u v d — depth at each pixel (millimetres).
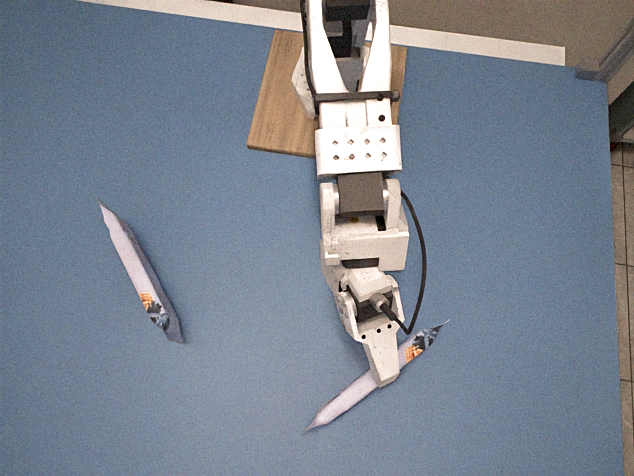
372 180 294
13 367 456
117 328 468
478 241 500
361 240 314
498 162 531
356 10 304
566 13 996
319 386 451
